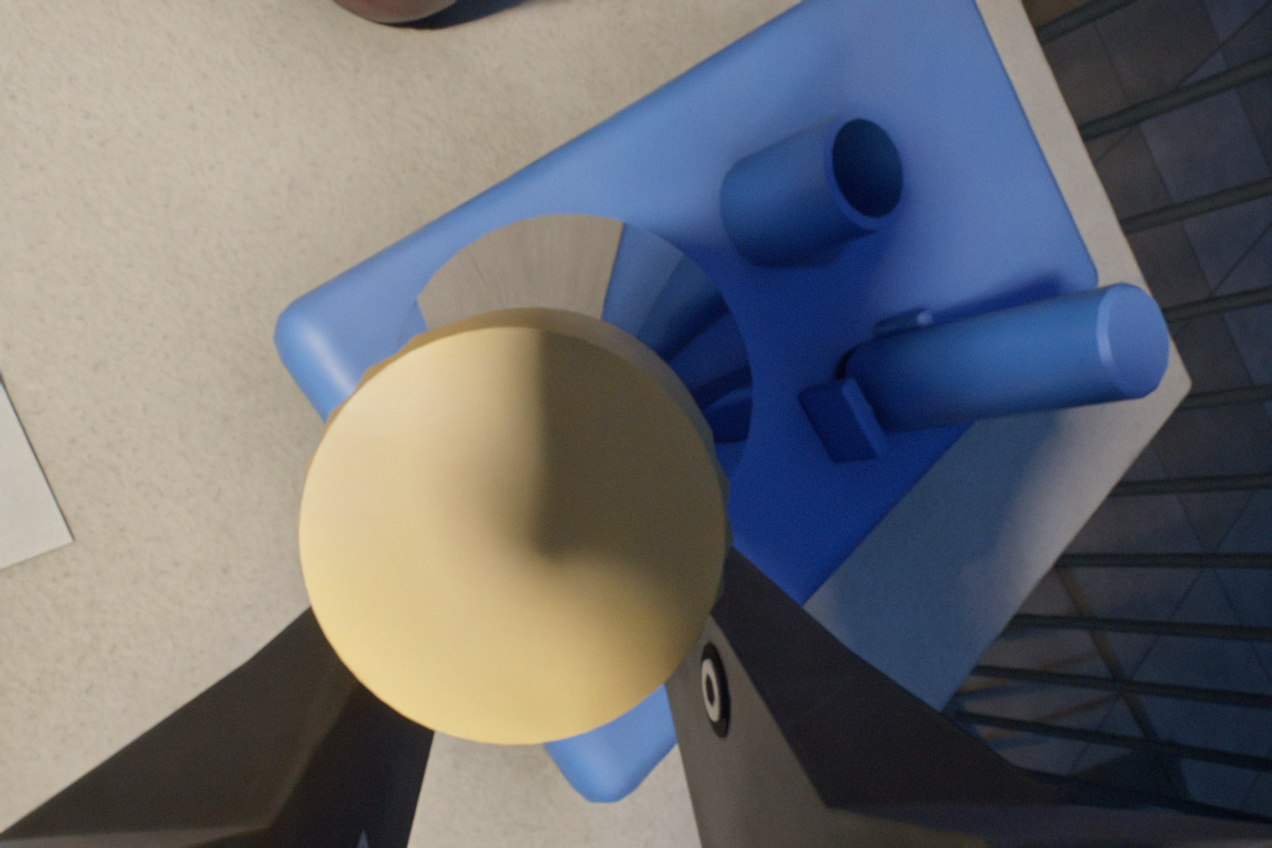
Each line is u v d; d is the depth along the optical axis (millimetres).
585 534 72
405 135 358
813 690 86
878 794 74
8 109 296
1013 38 551
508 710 73
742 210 363
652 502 72
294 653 89
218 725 80
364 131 351
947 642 479
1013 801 74
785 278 386
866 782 75
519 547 72
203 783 74
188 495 309
